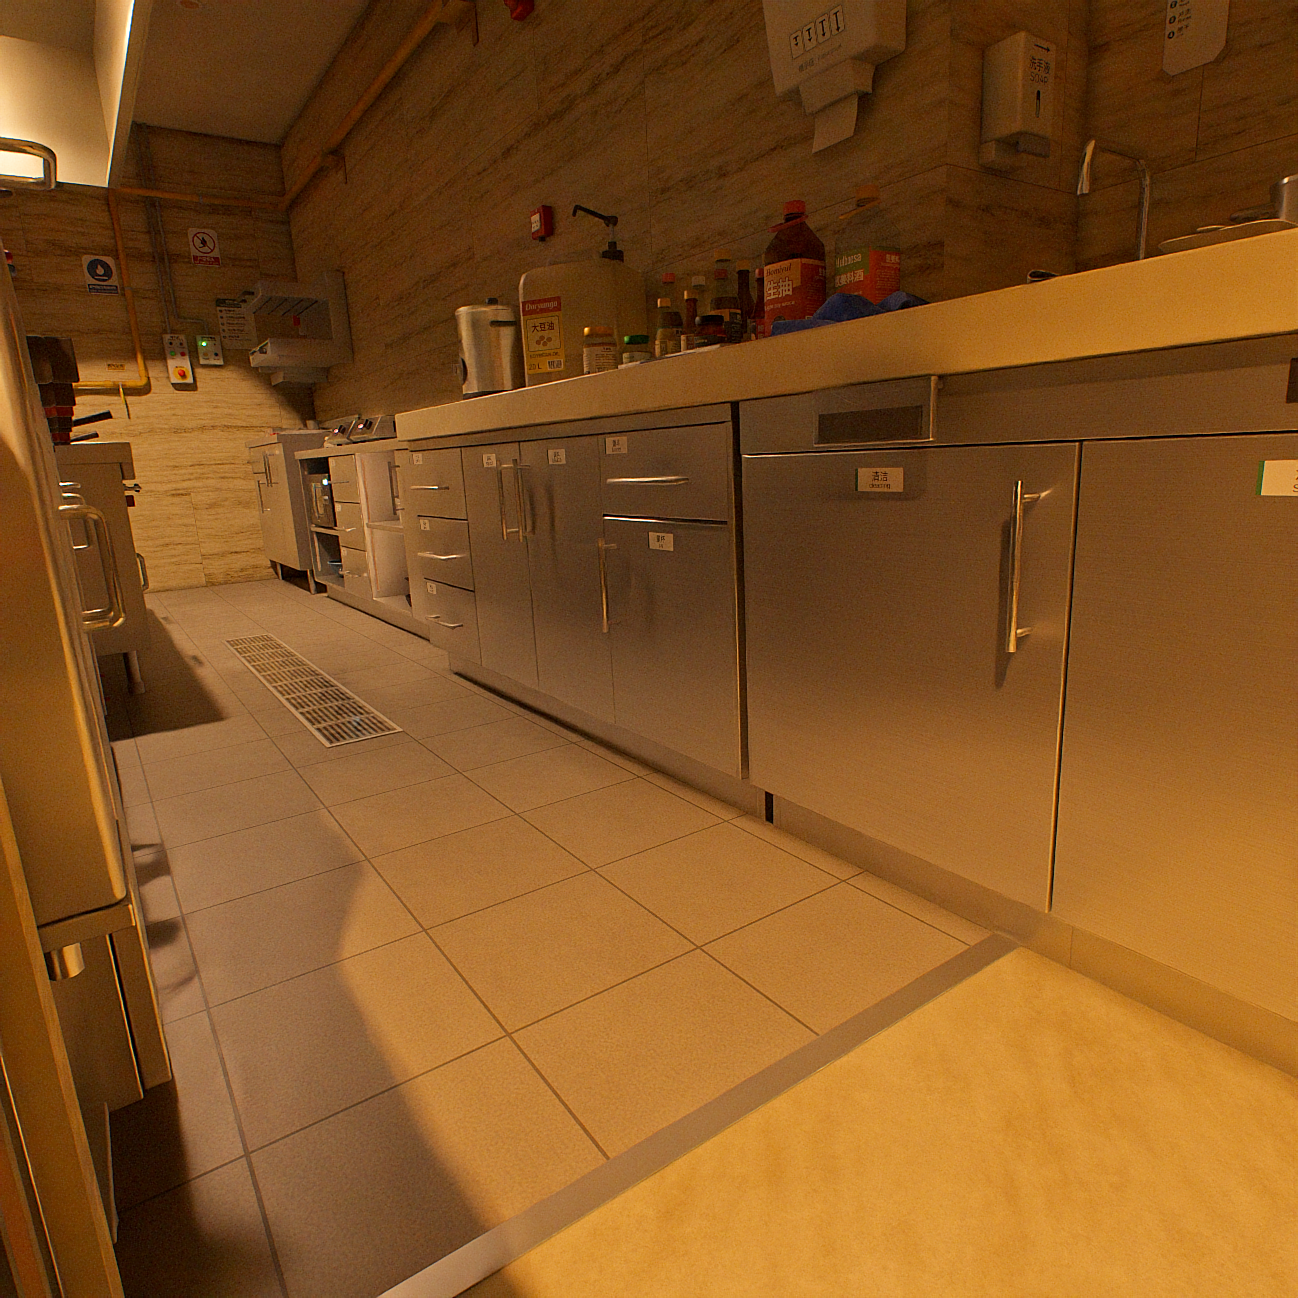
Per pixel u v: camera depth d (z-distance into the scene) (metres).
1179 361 0.833
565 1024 1.053
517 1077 0.967
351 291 4.559
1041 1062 0.950
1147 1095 0.896
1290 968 0.842
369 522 3.717
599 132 2.448
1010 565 0.974
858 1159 0.833
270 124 4.925
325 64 4.230
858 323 1.118
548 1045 1.017
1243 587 0.820
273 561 5.609
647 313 2.403
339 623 3.878
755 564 1.408
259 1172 0.853
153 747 2.220
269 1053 1.027
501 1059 0.997
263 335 5.362
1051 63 1.561
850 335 1.133
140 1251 0.772
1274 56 1.503
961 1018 1.029
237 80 4.355
